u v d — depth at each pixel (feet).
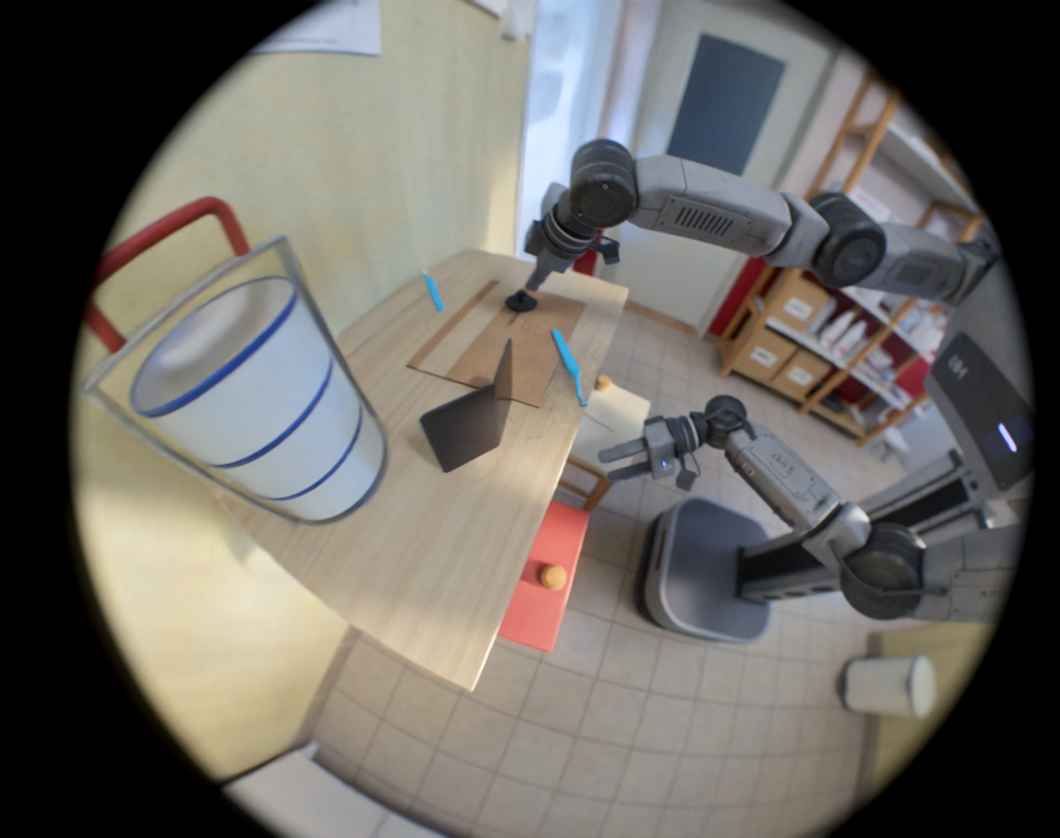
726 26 1.637
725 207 0.645
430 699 2.026
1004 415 0.306
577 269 6.086
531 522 0.878
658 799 1.559
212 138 0.298
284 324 0.401
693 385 5.184
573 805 1.530
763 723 2.002
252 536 0.664
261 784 0.646
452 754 1.734
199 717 0.515
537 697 2.193
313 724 1.545
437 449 0.794
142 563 0.432
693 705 2.196
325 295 1.101
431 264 1.778
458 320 1.415
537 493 0.939
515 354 1.304
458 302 1.546
